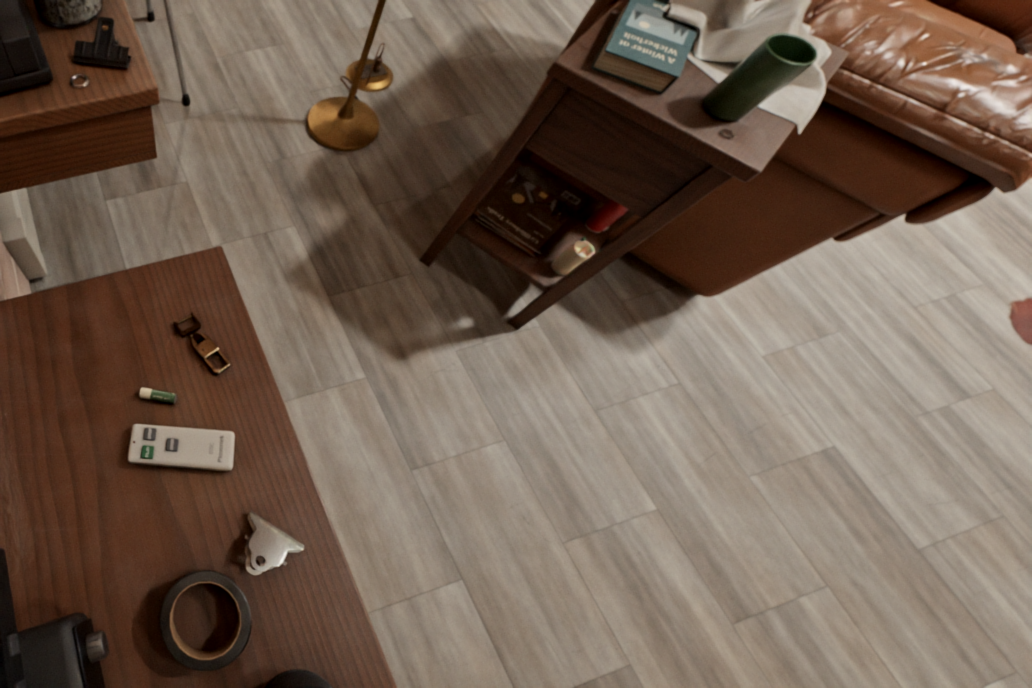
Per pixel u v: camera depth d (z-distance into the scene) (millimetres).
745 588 1052
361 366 1241
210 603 472
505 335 1277
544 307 1171
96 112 556
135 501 508
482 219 1199
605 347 1266
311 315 1295
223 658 423
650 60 765
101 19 552
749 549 1082
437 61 1667
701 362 1251
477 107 1586
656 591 1049
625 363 1249
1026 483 1141
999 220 1429
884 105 827
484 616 1028
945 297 1329
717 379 1234
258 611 470
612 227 1209
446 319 1293
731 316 1303
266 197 1442
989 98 772
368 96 1602
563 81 819
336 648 459
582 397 1213
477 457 1155
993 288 1341
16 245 1166
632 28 793
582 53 816
